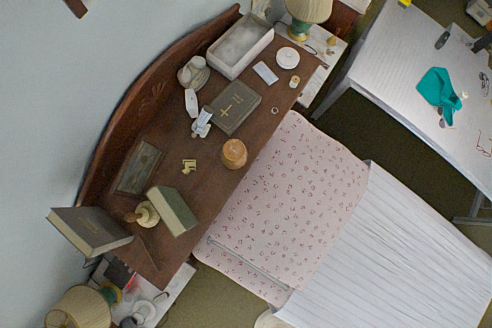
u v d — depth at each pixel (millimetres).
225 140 773
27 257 572
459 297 1109
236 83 760
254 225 1085
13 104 331
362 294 1128
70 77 418
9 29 254
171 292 1083
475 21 2102
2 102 308
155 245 697
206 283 1652
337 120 1854
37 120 399
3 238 449
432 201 1756
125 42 496
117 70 533
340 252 1162
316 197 1088
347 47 1966
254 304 1630
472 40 1441
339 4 1171
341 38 1392
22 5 250
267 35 768
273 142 1175
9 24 250
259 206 1098
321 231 1094
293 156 1134
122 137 684
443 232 1166
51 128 445
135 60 568
